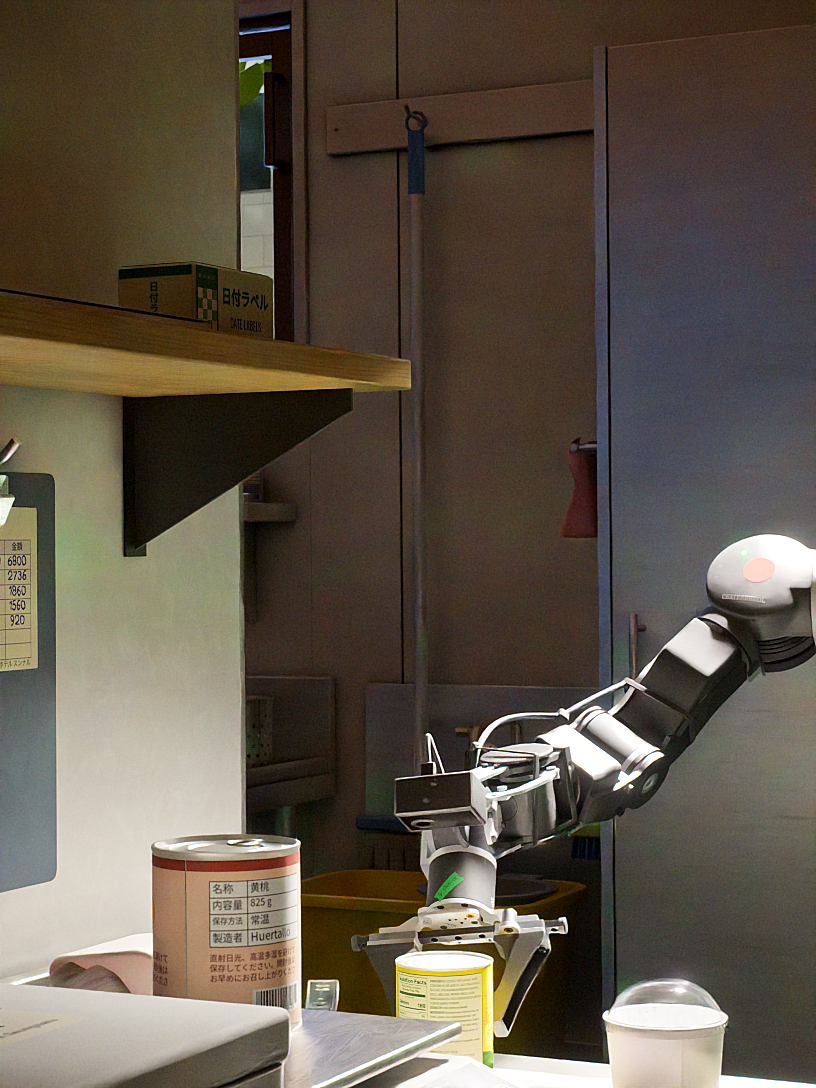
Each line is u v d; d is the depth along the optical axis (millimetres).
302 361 1758
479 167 3803
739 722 3087
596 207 3175
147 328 1565
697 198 3112
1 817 1756
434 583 3840
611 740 2120
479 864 1928
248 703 3805
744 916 3085
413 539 3796
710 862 3105
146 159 2012
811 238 3043
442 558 3833
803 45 3048
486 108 3778
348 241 3909
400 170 3866
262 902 1514
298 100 3937
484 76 3799
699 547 3111
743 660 2187
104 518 1949
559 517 3742
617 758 2110
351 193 3906
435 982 1796
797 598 2158
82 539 1919
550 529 3748
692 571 3115
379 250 3883
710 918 3105
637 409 3149
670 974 3130
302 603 3949
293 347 1746
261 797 3692
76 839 1908
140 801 1994
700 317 3110
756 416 3076
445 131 3810
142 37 2009
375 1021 1565
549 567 3749
